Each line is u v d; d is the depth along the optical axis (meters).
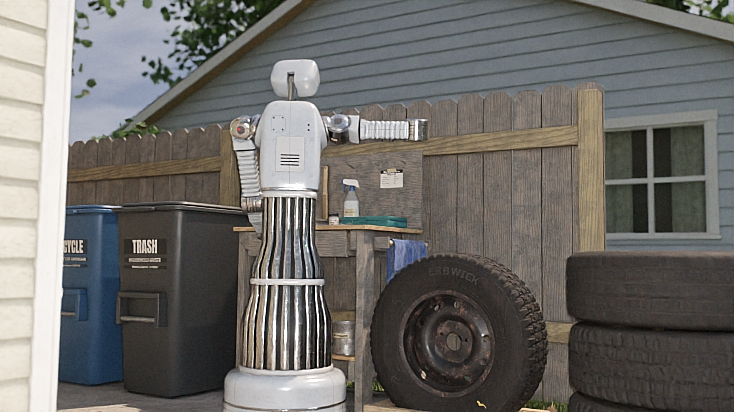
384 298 2.948
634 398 2.118
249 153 2.916
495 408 2.668
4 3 1.850
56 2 1.970
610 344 2.192
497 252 3.516
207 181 4.554
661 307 2.093
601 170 3.252
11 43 1.863
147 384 3.507
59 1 1.978
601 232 3.218
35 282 1.899
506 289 2.689
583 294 2.309
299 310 2.684
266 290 2.702
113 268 3.812
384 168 3.733
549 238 3.388
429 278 2.848
